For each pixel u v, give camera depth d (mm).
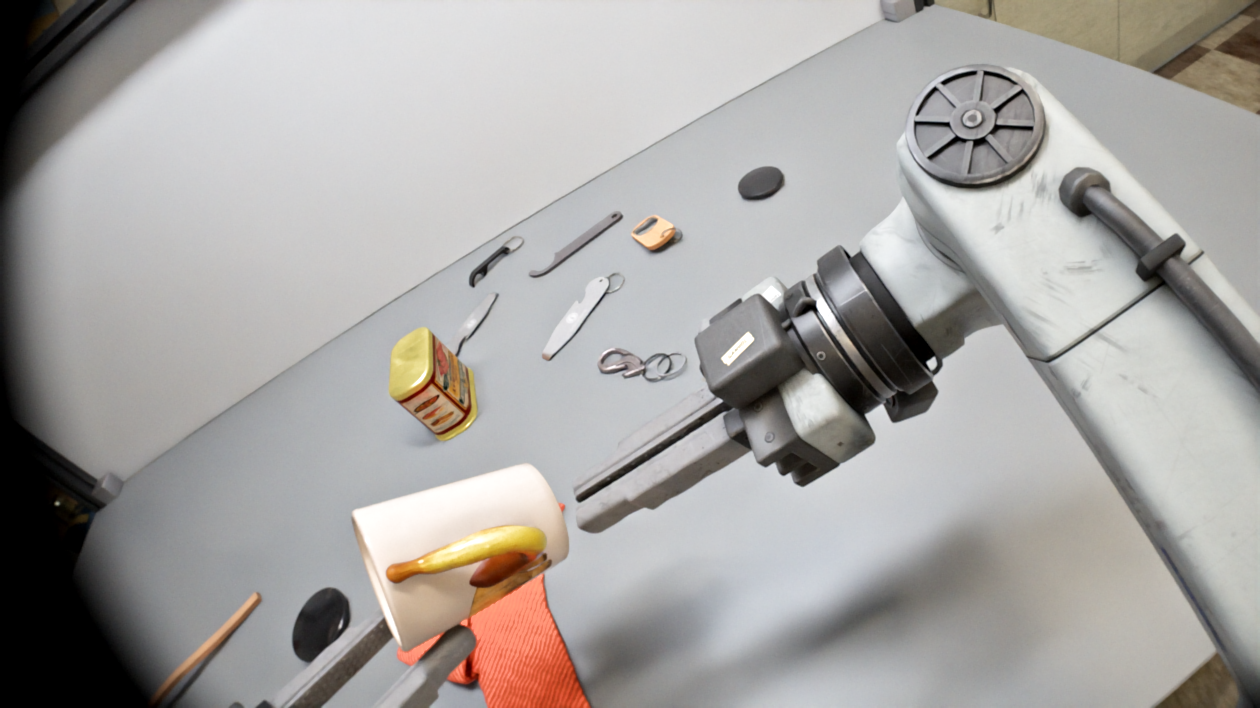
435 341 628
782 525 415
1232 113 520
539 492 323
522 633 414
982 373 442
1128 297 133
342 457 655
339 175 763
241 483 694
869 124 744
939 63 791
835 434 226
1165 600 282
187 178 677
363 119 741
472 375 670
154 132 631
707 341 247
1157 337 127
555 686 375
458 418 604
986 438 403
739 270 636
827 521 405
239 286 776
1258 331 115
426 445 616
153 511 729
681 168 837
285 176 733
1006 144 159
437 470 582
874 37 918
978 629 316
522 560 283
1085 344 135
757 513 430
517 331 705
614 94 860
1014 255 150
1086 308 137
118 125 606
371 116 743
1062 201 148
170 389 800
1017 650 299
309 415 748
